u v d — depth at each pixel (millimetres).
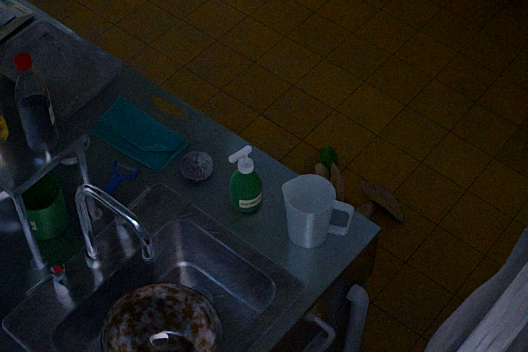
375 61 3601
